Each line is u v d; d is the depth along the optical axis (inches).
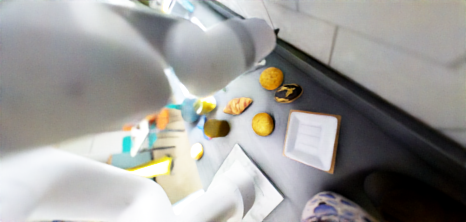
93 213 6.84
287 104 12.69
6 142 1.98
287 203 11.35
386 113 6.39
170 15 5.14
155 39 5.14
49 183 4.91
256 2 8.88
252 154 14.49
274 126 13.25
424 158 6.93
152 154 126.57
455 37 2.67
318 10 5.03
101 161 107.31
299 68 11.82
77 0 3.00
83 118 2.47
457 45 2.75
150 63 3.21
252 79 16.14
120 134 117.21
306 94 11.66
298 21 6.74
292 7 6.17
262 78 13.69
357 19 4.06
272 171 12.67
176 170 91.57
